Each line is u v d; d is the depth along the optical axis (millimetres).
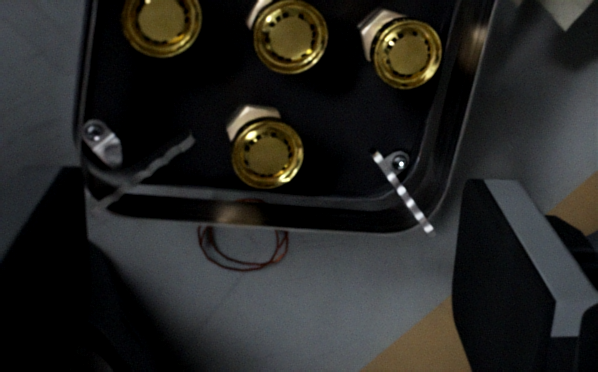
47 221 88
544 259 91
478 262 107
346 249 367
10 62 282
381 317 389
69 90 295
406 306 392
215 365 364
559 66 373
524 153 384
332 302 375
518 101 372
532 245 94
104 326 275
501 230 97
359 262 372
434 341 405
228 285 351
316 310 373
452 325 406
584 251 105
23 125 293
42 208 89
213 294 350
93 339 276
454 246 389
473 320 109
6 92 286
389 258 378
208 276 346
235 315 358
